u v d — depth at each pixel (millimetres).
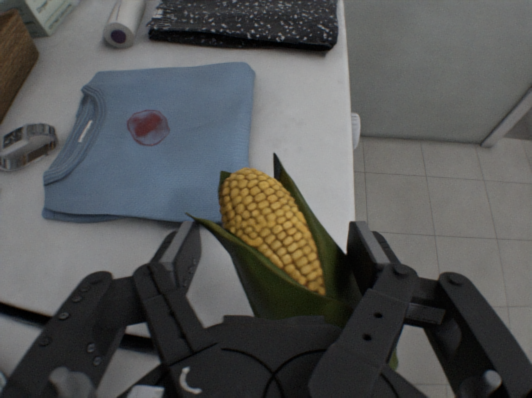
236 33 397
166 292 88
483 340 71
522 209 1257
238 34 396
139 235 300
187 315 78
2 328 263
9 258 299
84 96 373
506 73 1012
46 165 352
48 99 409
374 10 891
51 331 76
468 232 1237
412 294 93
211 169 308
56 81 426
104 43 457
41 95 415
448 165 1392
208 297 268
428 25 906
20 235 311
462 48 959
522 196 1286
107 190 306
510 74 1012
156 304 82
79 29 487
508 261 1161
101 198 302
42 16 461
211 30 399
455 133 1384
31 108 404
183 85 361
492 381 59
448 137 1420
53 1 475
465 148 1427
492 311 80
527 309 1062
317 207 299
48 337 74
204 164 311
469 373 73
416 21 901
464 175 1361
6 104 400
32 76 440
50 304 273
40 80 432
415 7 858
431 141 1460
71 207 301
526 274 1127
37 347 71
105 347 94
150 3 500
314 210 298
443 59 1016
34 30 479
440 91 1159
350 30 972
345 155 324
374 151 1459
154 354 256
